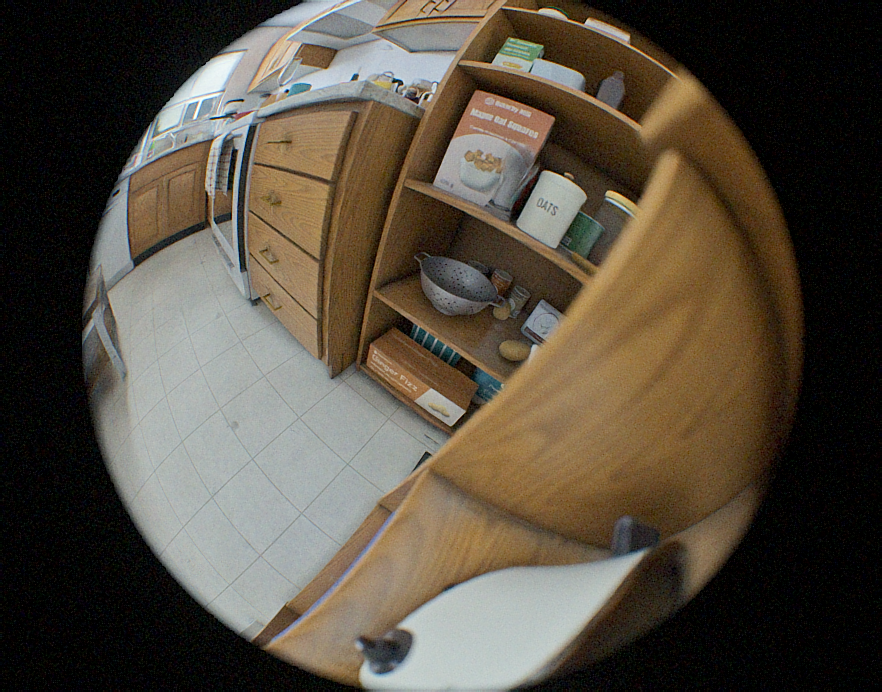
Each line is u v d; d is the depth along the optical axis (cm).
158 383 35.6
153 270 55.8
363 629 6.1
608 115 19.1
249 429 52.4
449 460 19.7
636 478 10.7
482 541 17.7
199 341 59.6
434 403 77.4
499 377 56.6
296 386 71.6
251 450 48.3
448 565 14.8
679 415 7.6
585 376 10.0
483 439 15.8
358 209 43.7
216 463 37.8
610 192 30.5
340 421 70.1
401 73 55.6
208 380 53.4
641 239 6.1
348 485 55.9
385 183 44.8
